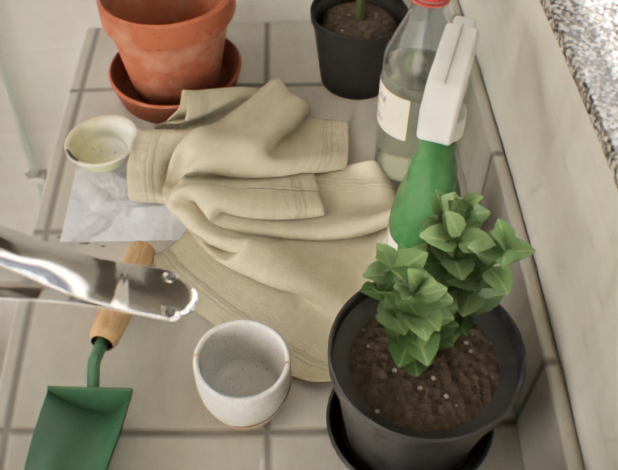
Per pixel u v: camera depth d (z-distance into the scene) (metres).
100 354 0.582
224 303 0.652
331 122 0.799
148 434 0.576
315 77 0.849
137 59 0.742
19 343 0.623
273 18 0.915
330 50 0.779
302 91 0.833
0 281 0.323
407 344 0.446
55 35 0.914
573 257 0.497
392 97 0.675
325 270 0.668
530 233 0.588
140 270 0.344
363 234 0.689
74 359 0.616
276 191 0.713
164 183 0.730
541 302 0.551
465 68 0.511
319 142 0.773
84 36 0.918
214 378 0.598
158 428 0.579
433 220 0.469
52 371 0.608
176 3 0.811
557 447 0.490
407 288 0.419
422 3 0.612
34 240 0.324
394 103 0.677
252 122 0.778
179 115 0.774
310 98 0.826
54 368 0.610
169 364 0.616
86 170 0.752
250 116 0.783
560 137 0.517
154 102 0.796
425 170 0.574
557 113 0.521
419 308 0.422
